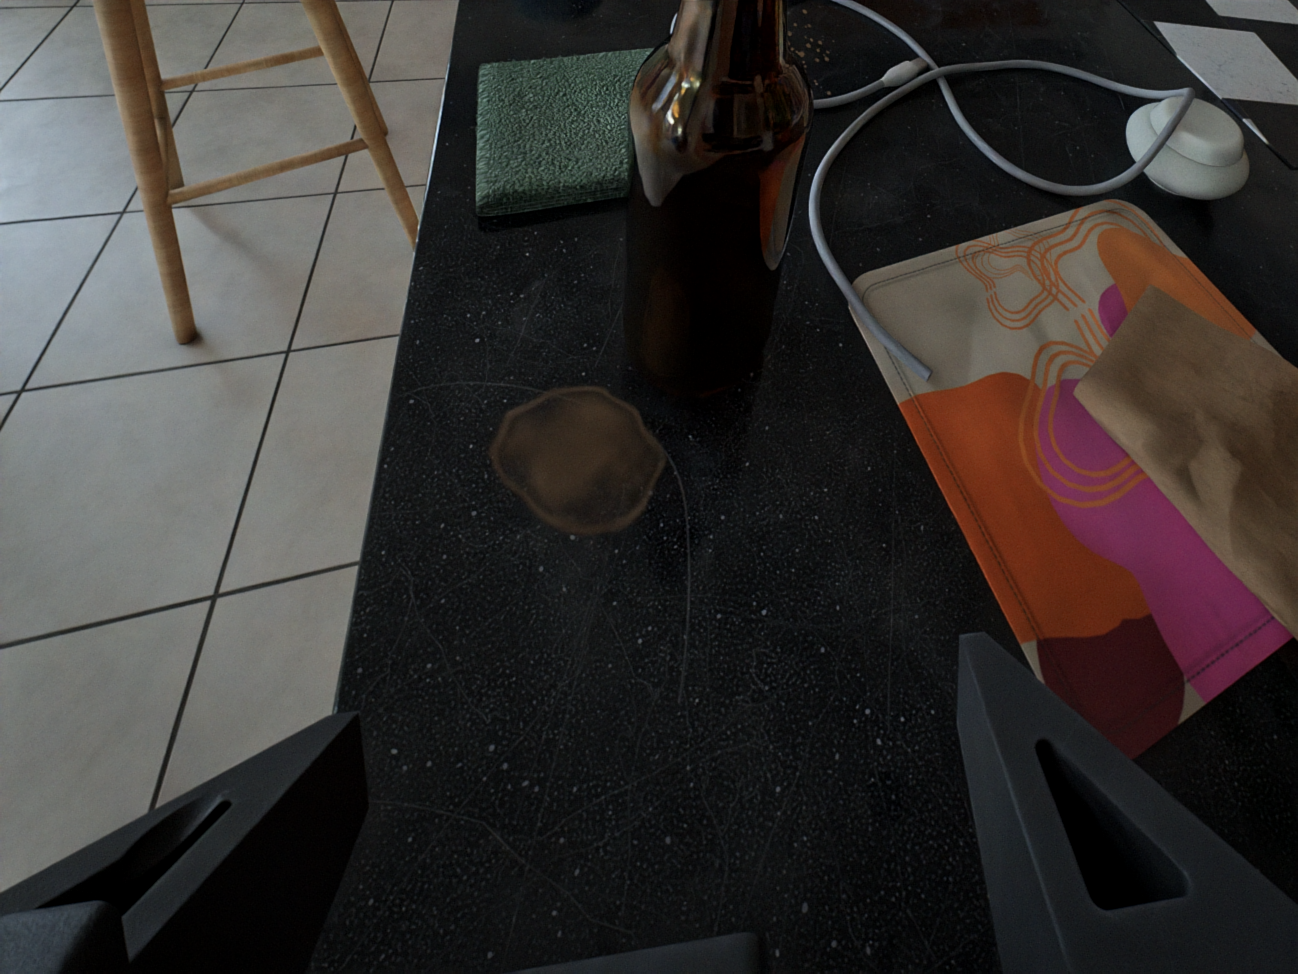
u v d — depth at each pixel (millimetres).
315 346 1212
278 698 876
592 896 214
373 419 1137
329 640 925
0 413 1063
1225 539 311
